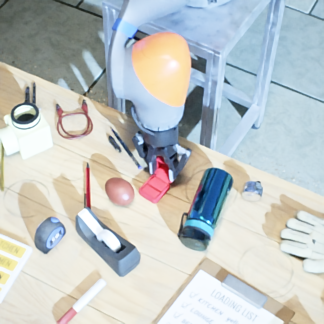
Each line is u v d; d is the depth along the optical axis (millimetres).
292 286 1543
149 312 1503
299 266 1572
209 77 2014
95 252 1584
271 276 1557
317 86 2905
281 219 1643
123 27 1400
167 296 1526
